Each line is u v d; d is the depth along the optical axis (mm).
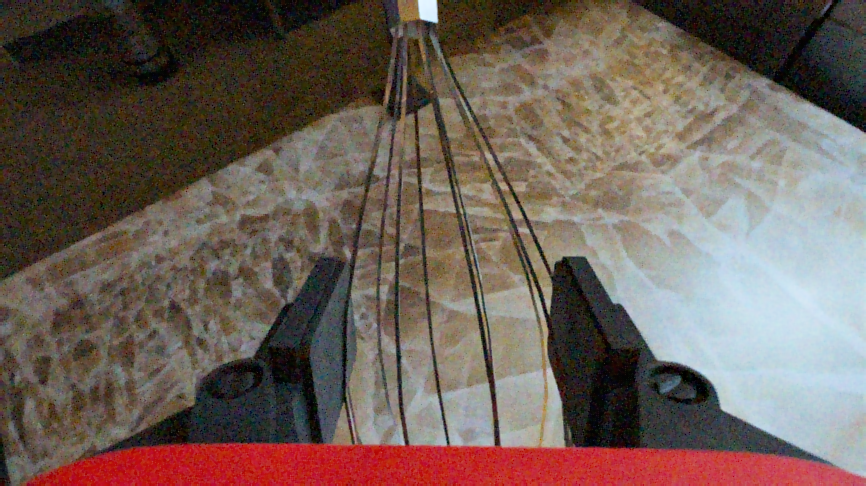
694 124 590
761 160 555
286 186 568
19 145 1797
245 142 1748
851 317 448
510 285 483
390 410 153
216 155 1720
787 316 451
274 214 546
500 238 514
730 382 421
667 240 502
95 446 417
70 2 2027
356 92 1868
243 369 86
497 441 100
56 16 2031
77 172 1707
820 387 415
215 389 82
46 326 483
